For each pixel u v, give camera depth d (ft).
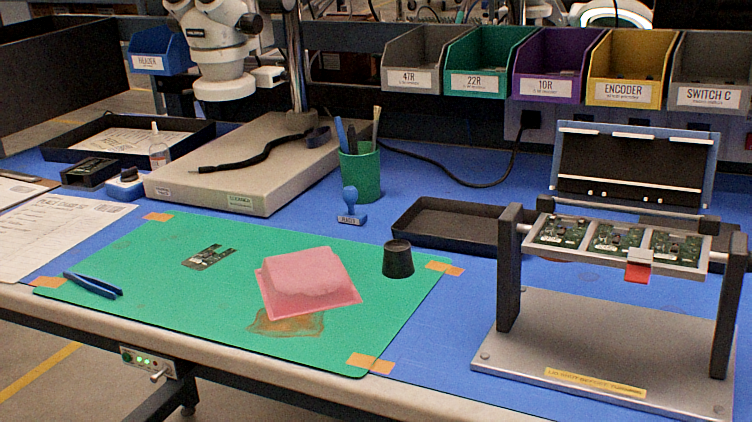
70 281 3.319
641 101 3.386
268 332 2.837
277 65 5.917
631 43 3.881
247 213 3.859
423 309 2.934
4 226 3.943
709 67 3.759
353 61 5.832
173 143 5.036
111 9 16.023
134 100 18.091
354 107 4.908
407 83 3.893
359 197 3.914
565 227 2.516
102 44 5.388
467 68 4.083
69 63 5.140
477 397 2.417
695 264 2.252
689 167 2.382
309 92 5.023
